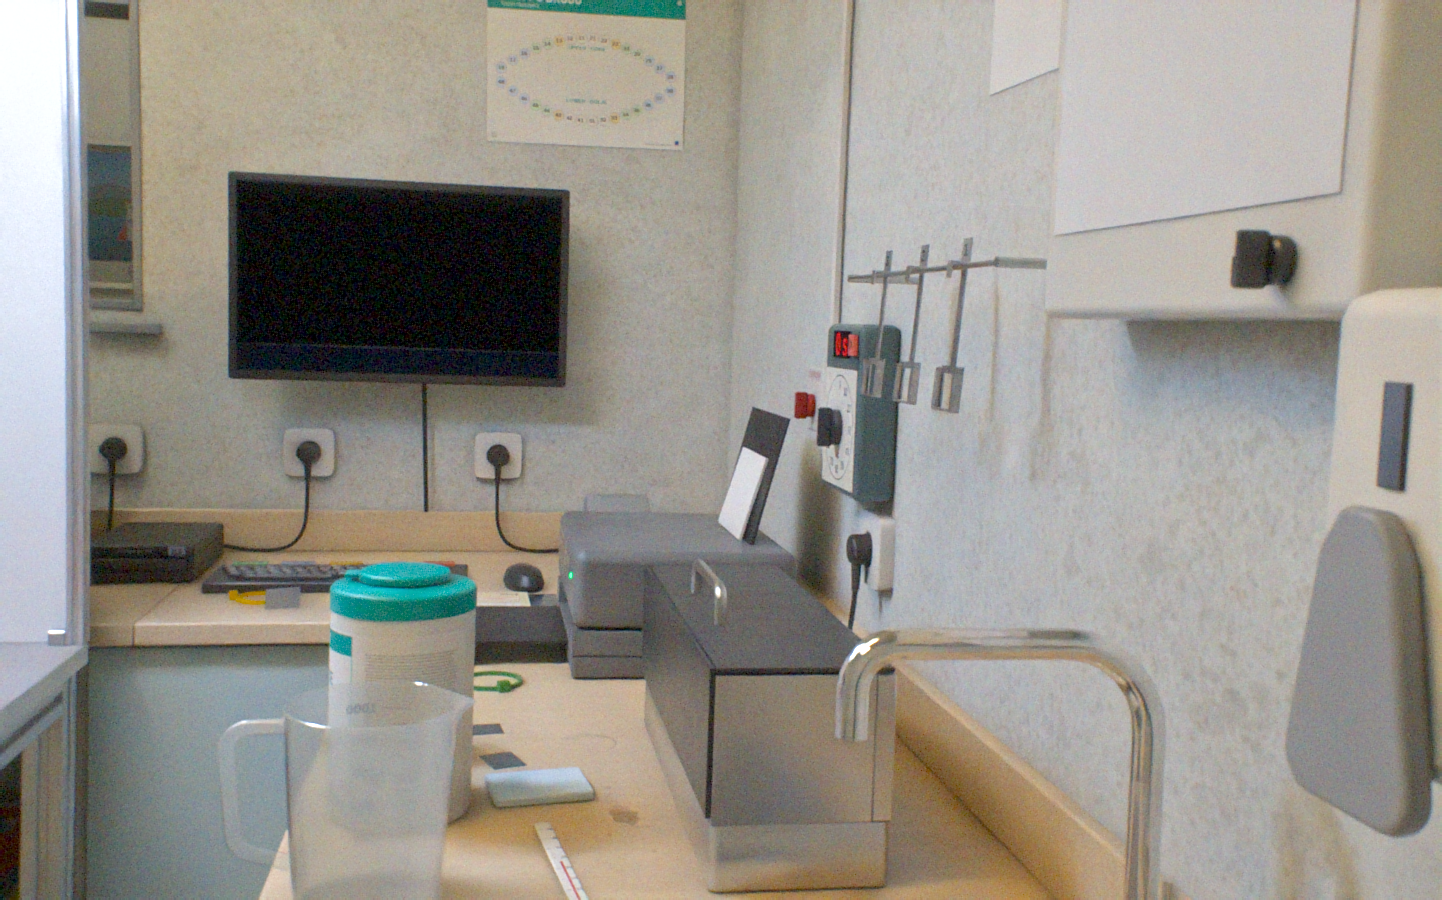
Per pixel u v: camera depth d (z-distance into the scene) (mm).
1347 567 512
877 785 987
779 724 972
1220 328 811
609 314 2374
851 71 1648
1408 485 501
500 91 2311
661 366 2396
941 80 1319
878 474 1430
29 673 1538
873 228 1538
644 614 1352
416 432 2339
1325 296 614
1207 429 823
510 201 2227
